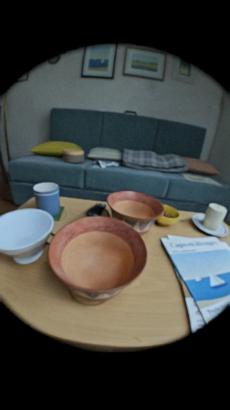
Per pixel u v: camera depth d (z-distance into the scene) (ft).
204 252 1.180
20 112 5.309
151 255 1.155
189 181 3.204
